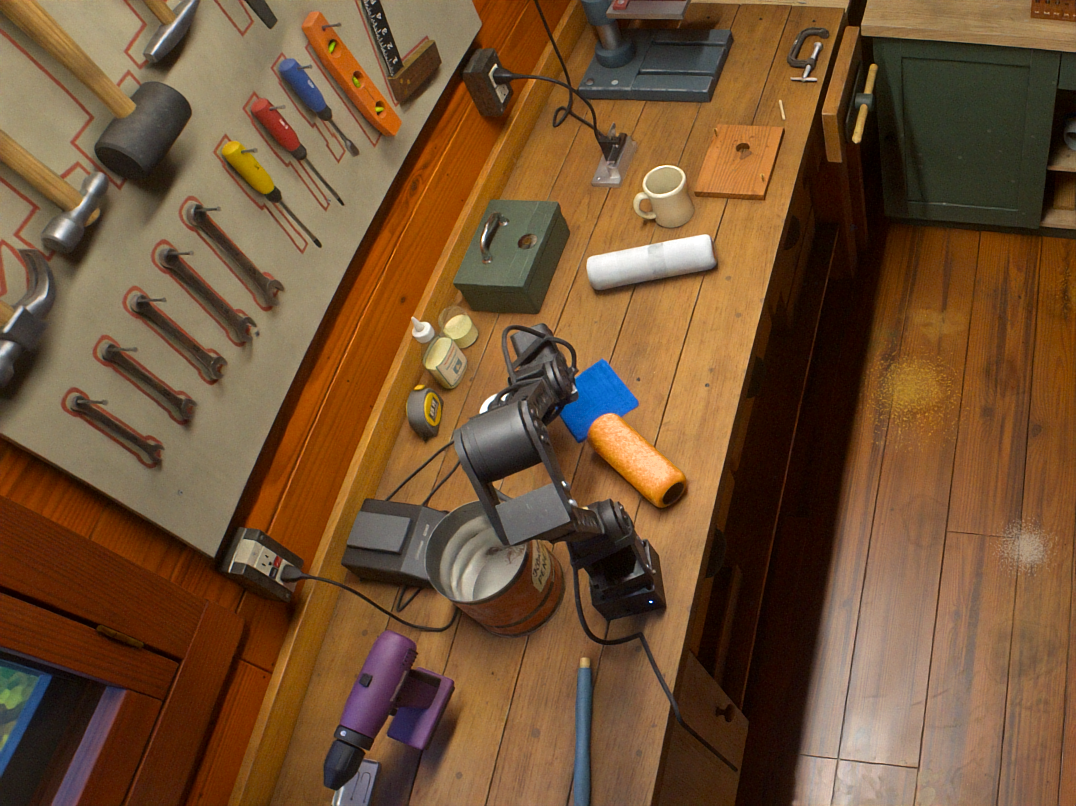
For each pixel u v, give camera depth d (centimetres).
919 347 272.8
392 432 152.6
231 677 119.4
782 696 226.4
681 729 151.0
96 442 92.2
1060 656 232.6
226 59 103.6
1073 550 246.4
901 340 274.9
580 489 150.7
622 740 132.7
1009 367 270.4
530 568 130.3
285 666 128.4
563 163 184.3
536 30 186.6
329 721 131.7
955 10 222.7
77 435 89.7
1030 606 238.3
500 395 111.4
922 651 232.4
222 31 102.2
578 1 198.9
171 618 106.2
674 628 140.7
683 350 163.3
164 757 105.7
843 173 247.5
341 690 134.0
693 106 191.7
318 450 136.0
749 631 207.0
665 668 137.8
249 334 114.5
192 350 103.6
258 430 118.2
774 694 226.6
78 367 89.1
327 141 124.7
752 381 172.7
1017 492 252.6
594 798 128.7
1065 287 283.9
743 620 208.1
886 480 253.4
